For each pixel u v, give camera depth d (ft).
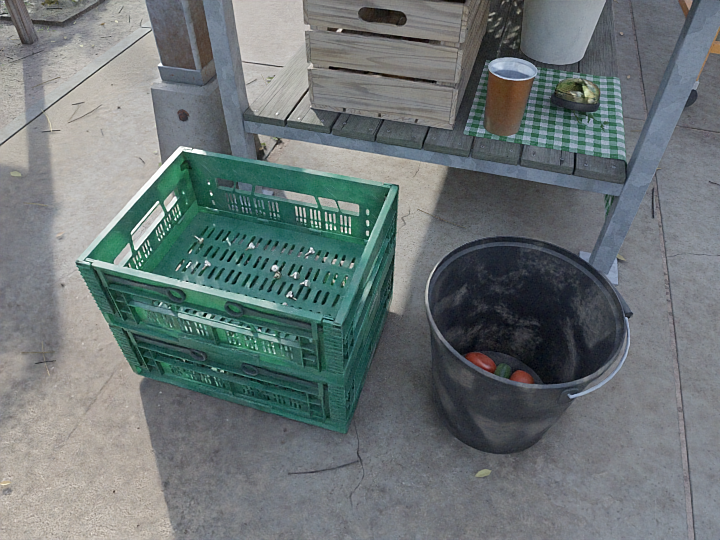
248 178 3.140
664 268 3.835
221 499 2.727
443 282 2.773
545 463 2.850
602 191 3.330
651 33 6.579
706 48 2.589
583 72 4.109
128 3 7.292
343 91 3.581
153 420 3.032
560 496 2.729
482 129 3.548
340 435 2.970
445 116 3.493
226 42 3.350
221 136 4.200
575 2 3.796
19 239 4.061
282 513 2.682
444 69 3.275
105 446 2.923
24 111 5.355
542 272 2.870
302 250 3.439
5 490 2.746
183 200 3.266
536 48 4.165
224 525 2.641
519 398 2.325
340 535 2.609
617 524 2.627
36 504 2.699
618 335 2.423
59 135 5.040
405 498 2.731
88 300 3.634
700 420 3.007
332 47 3.385
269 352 2.641
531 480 2.788
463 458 2.875
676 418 3.018
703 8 2.475
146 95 5.538
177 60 3.896
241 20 6.819
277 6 7.128
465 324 3.149
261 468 2.842
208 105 3.999
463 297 2.994
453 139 3.475
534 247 2.814
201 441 2.944
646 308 3.571
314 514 2.679
